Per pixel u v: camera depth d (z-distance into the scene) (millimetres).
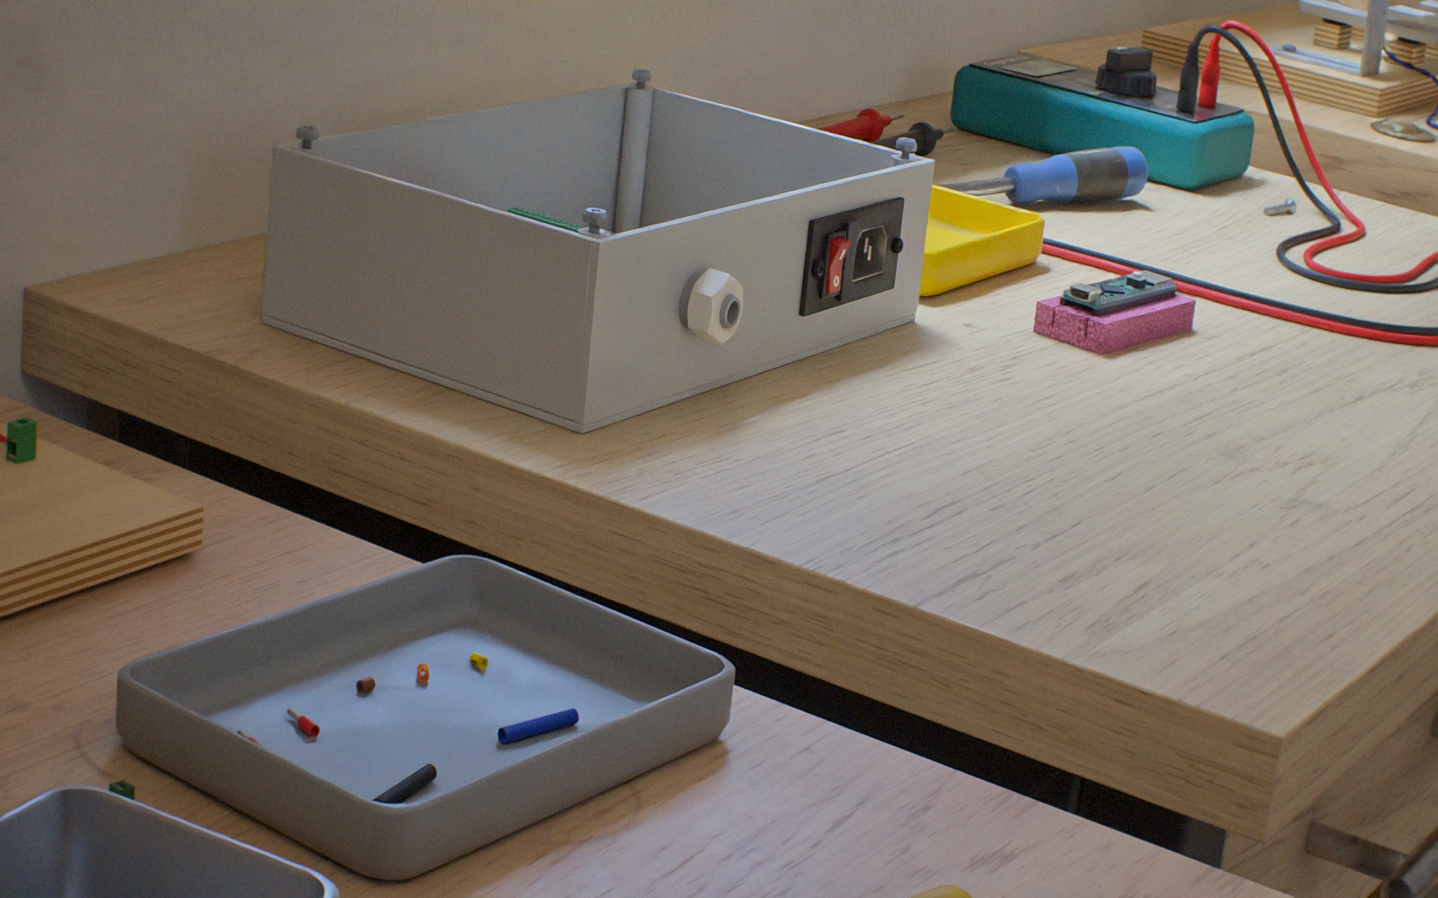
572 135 1086
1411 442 1003
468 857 652
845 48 1422
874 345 1028
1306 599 829
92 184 981
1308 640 796
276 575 801
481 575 781
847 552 817
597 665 758
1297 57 1560
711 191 1106
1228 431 984
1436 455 991
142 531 781
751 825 688
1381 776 936
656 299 906
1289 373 1069
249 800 650
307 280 940
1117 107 1377
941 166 1340
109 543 770
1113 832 710
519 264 890
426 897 630
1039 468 916
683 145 1109
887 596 788
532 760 662
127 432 972
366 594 750
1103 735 756
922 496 873
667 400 926
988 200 1192
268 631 720
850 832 692
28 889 577
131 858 583
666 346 918
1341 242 1299
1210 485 922
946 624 778
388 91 1115
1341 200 1399
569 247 878
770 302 970
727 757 725
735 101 1343
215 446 922
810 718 755
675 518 825
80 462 822
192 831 575
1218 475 934
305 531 837
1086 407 989
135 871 583
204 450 953
